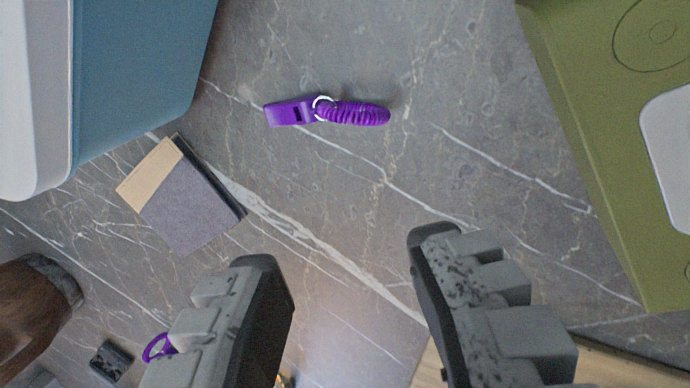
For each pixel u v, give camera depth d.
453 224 0.084
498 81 0.193
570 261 0.231
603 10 0.105
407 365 0.343
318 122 0.243
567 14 0.108
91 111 0.169
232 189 0.304
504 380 0.052
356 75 0.218
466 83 0.199
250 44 0.231
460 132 0.213
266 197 0.295
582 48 0.111
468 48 0.190
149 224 0.350
